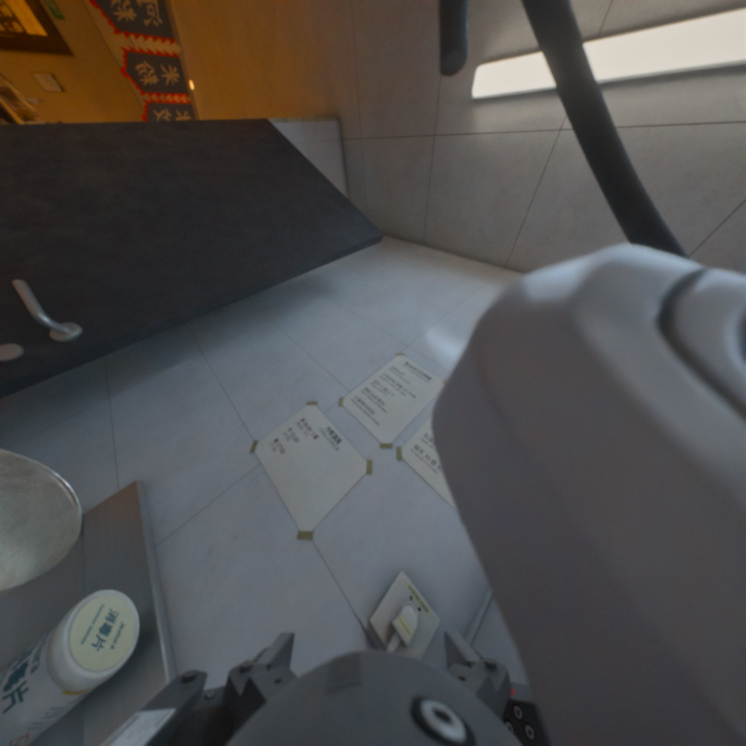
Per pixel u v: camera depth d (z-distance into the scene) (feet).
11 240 1.944
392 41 3.452
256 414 2.170
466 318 3.082
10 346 1.626
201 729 0.232
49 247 2.005
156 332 2.056
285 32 4.638
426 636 1.105
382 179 4.886
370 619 1.153
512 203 3.480
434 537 1.455
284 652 0.337
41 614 1.112
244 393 2.356
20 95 11.443
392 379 2.385
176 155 2.898
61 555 1.014
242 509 1.618
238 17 5.282
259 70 5.714
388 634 1.115
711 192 2.269
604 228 2.930
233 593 1.320
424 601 1.186
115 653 1.006
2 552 1.063
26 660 0.880
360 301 3.523
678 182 2.370
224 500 1.664
